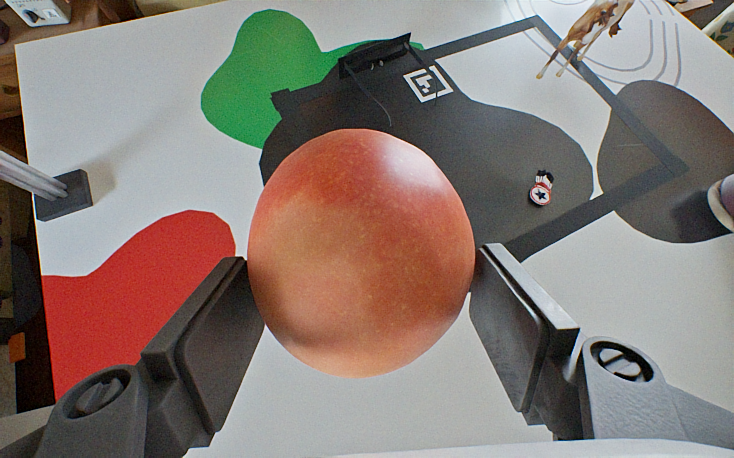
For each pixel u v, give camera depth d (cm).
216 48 51.6
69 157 41.7
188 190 41.3
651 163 50.3
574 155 49.5
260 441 31.4
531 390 6.7
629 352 5.6
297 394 33.3
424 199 7.3
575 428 5.8
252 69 50.6
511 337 7.3
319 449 31.6
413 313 6.9
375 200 6.8
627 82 57.4
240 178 42.7
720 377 37.9
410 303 6.9
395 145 8.2
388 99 50.6
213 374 6.9
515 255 41.8
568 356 6.1
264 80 49.9
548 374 6.2
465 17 60.6
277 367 34.1
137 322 34.6
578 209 45.6
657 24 65.3
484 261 8.8
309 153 7.8
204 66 49.9
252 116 46.9
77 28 63.6
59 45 48.9
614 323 39.4
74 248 37.1
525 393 6.8
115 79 47.3
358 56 49.0
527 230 43.5
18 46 48.2
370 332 6.7
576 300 40.1
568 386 5.6
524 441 33.4
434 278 7.1
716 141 53.5
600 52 60.1
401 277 6.7
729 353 39.2
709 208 47.8
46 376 91.0
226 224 40.0
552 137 50.6
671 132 53.4
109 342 33.6
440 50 56.3
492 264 8.3
